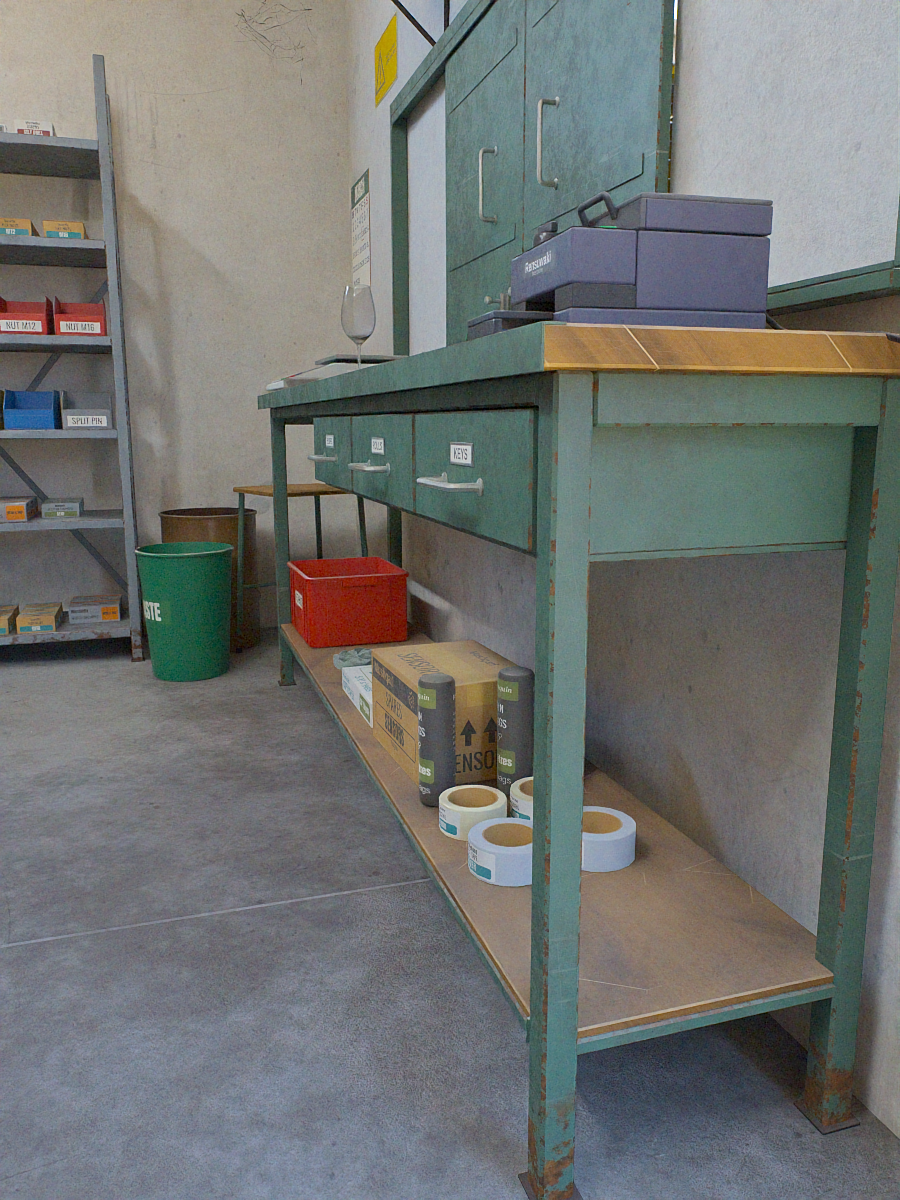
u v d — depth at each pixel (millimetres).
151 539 3567
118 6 3225
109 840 1841
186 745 2383
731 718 1341
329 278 3601
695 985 1029
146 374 3459
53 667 3150
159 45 3284
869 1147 1057
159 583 2894
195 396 3525
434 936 1494
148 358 3452
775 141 1176
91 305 3213
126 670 3110
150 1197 991
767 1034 1253
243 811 1977
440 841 1384
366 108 3226
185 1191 999
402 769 1673
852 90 1045
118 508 3511
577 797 901
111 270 2988
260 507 3672
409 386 1162
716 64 1285
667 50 1347
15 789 2099
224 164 3416
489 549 2284
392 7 2835
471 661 1721
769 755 1261
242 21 3352
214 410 3555
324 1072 1181
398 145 2755
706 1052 1217
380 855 1774
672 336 802
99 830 1886
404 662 1715
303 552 3756
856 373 896
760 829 1290
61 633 3135
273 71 3412
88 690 2877
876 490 948
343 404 1724
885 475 946
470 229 2164
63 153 2983
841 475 973
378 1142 1066
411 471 1279
